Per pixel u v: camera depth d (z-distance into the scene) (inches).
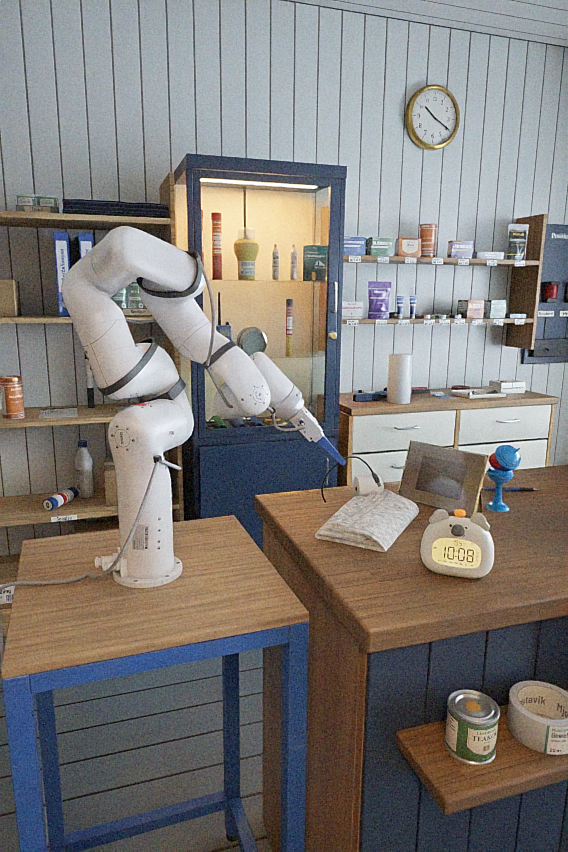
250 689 83.39
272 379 47.45
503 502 53.82
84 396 104.45
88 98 95.19
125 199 99.94
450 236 119.91
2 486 103.40
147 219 89.47
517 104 118.47
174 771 68.92
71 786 66.71
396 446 107.95
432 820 38.67
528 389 133.70
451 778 32.49
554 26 110.20
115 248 37.81
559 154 123.70
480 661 37.09
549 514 50.92
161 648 34.47
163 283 40.11
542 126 121.18
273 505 52.62
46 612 37.26
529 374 132.93
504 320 118.21
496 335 128.13
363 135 110.18
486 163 119.04
